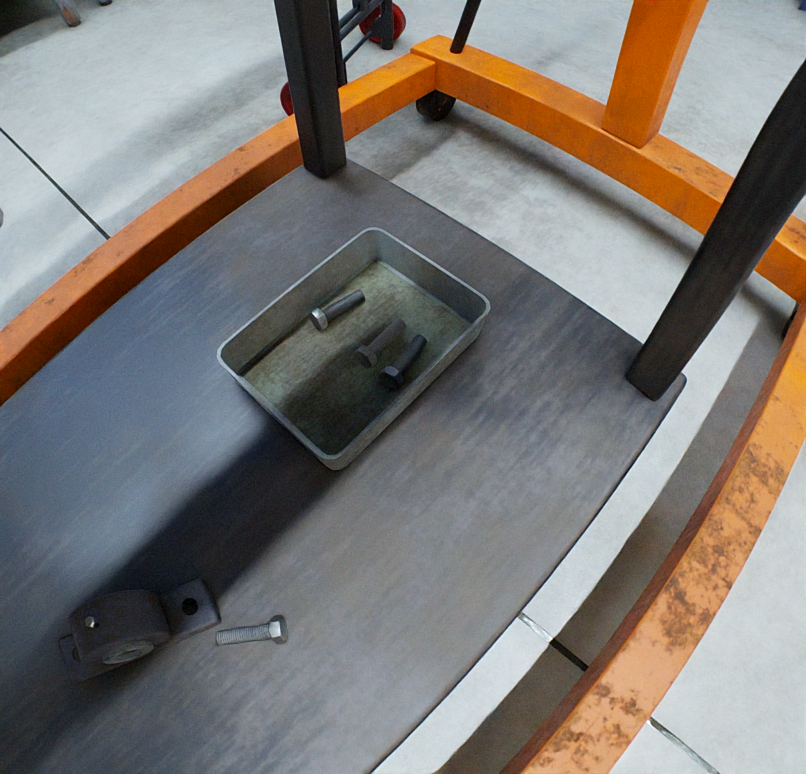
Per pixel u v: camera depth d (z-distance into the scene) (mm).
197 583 393
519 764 386
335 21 812
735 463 482
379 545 420
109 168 959
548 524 422
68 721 353
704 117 993
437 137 941
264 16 1259
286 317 505
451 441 459
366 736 352
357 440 419
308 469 452
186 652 382
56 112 1100
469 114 976
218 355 459
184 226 672
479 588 402
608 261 791
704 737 484
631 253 799
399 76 796
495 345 501
